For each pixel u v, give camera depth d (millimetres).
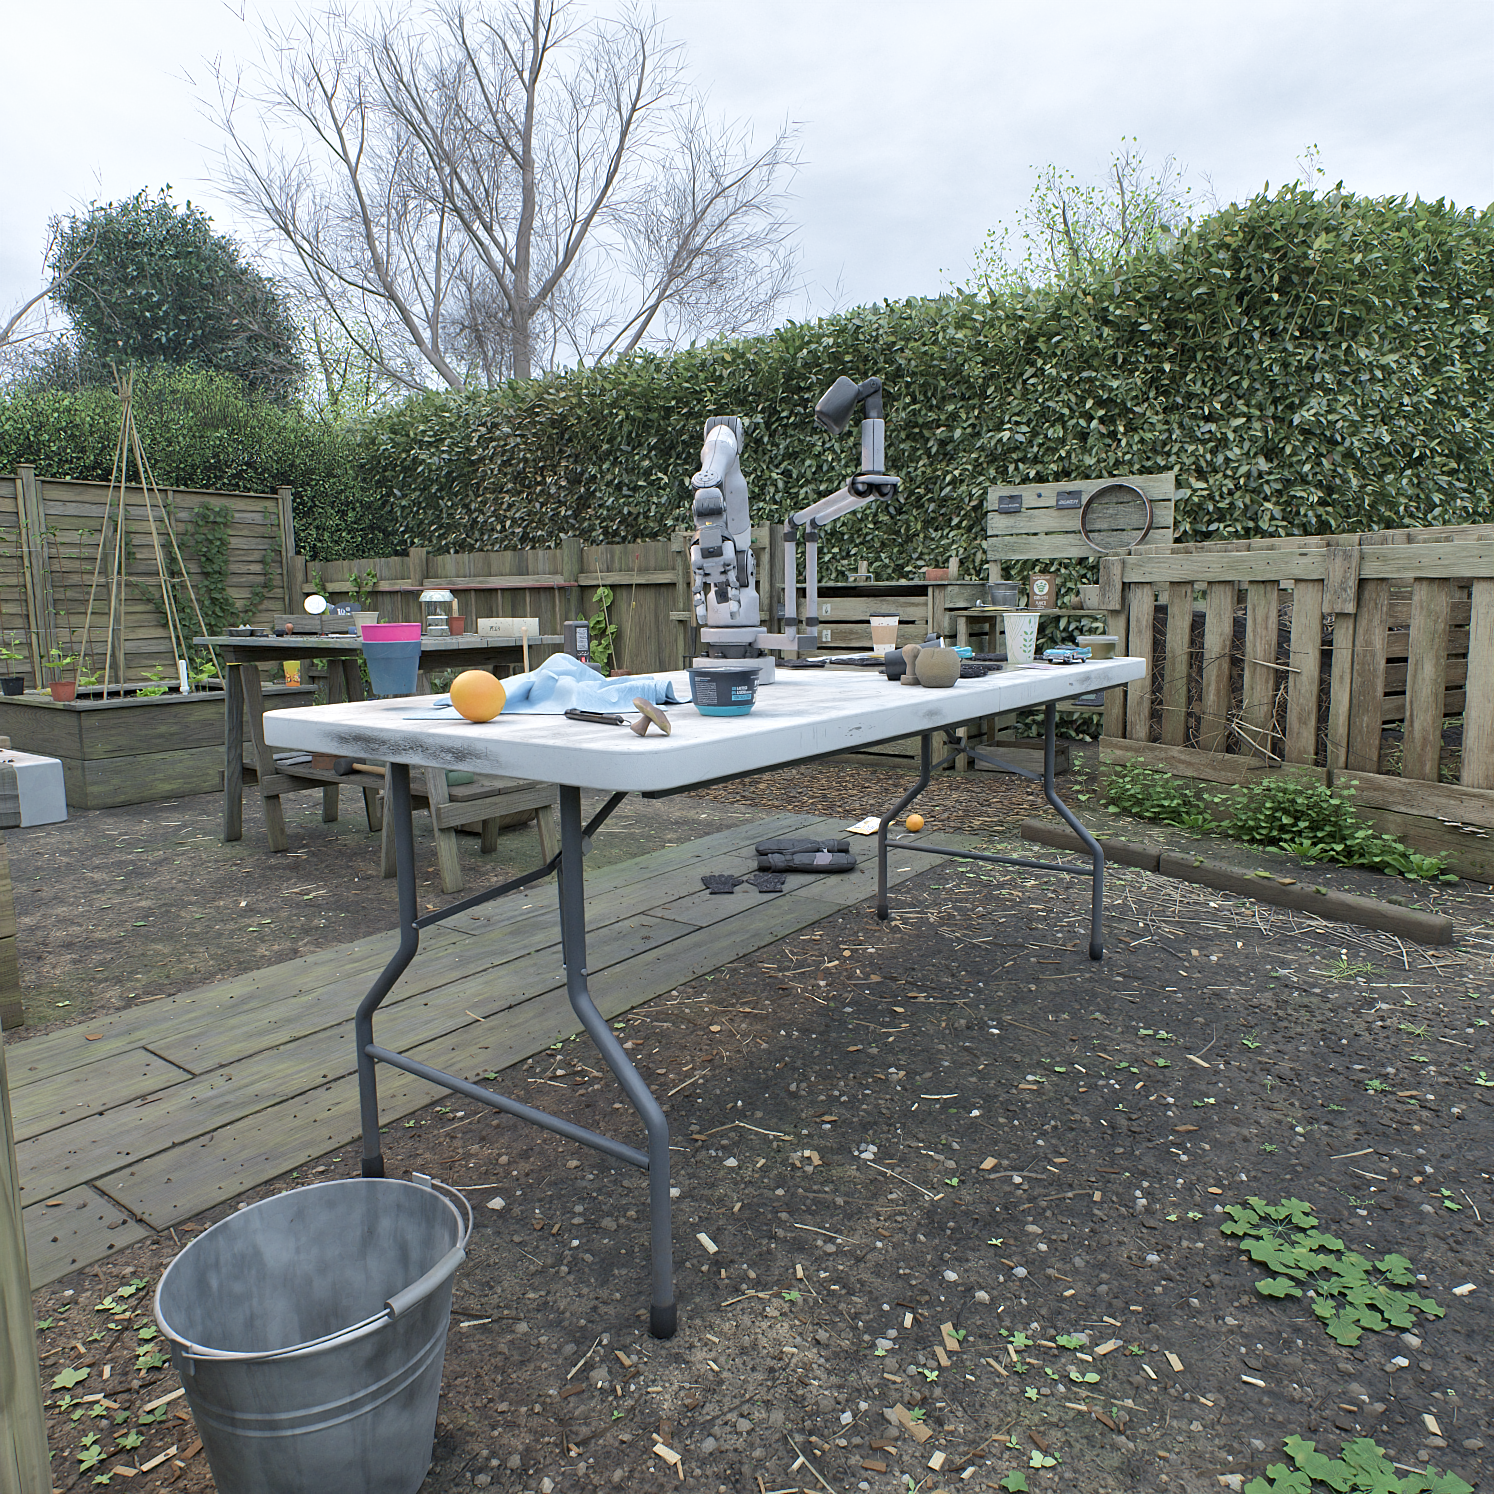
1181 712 4158
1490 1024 2169
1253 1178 1609
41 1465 679
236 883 3391
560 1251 1455
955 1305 1331
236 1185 1624
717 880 3324
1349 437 6054
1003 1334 1276
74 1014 2320
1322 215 5750
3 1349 657
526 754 1168
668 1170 1257
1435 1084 1912
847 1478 1072
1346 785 3562
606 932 2845
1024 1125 1783
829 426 1515
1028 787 4945
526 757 1169
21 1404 668
